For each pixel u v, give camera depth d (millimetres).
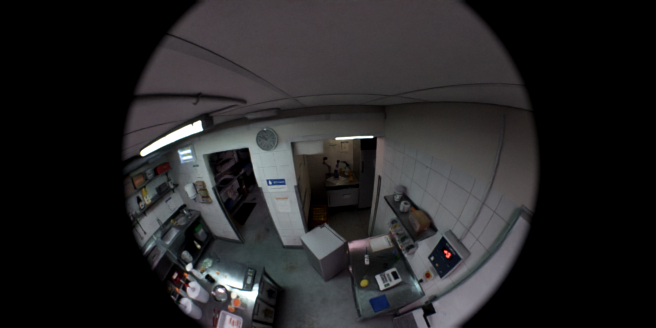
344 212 3304
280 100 702
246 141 1521
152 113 125
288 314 985
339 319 948
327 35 132
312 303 1210
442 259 518
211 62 114
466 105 442
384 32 115
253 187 4628
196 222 1820
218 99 300
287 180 1748
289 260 1983
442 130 682
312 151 1743
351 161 3519
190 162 1414
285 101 774
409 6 53
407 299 650
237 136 1485
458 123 534
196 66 102
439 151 736
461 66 135
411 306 690
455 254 426
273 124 1446
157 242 646
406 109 1070
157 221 860
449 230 581
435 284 543
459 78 195
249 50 131
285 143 1580
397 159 1363
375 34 123
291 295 1315
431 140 809
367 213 3184
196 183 1555
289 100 757
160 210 1043
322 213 2963
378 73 307
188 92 170
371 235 2317
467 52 84
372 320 865
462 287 259
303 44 152
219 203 1815
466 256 358
